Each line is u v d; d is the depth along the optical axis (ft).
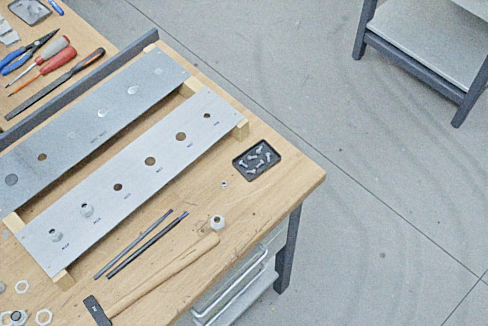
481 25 7.677
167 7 9.090
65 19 4.959
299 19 8.905
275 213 3.979
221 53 8.583
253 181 4.111
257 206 4.009
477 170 7.482
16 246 3.890
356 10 8.980
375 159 7.596
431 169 7.502
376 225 7.112
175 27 8.868
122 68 4.668
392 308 6.581
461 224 7.097
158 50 4.466
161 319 3.619
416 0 7.935
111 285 3.738
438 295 6.648
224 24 8.881
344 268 6.836
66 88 4.574
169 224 3.911
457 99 7.403
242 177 4.130
